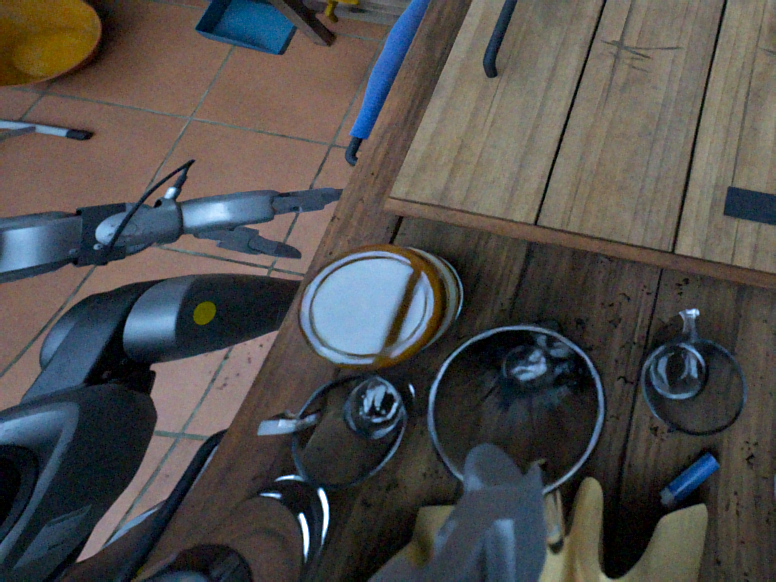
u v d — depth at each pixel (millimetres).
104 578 590
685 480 421
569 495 427
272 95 1477
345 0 1088
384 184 515
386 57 631
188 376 1227
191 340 643
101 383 602
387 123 538
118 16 1566
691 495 428
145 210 571
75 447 547
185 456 1180
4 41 1506
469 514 220
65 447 543
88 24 1515
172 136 1432
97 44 1431
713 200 492
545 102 527
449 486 429
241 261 1315
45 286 1299
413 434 440
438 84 534
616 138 513
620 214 486
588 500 394
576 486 429
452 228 500
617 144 511
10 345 1261
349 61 1516
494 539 213
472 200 491
